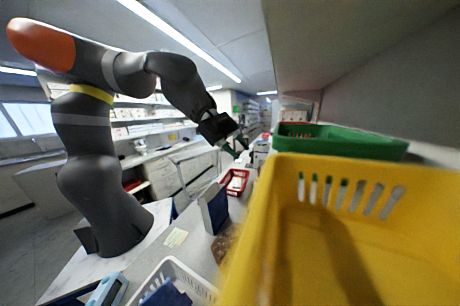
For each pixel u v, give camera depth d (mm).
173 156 1459
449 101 102
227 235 370
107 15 737
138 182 1377
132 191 1298
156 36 1009
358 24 120
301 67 249
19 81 1522
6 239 1150
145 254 376
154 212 617
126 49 1147
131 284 298
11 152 1670
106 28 846
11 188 1480
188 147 2082
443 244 71
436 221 76
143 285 253
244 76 2341
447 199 73
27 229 1284
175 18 833
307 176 123
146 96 342
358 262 78
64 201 1496
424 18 106
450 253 67
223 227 477
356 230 102
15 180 1170
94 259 388
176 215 766
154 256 370
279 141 174
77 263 374
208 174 2656
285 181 133
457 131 95
